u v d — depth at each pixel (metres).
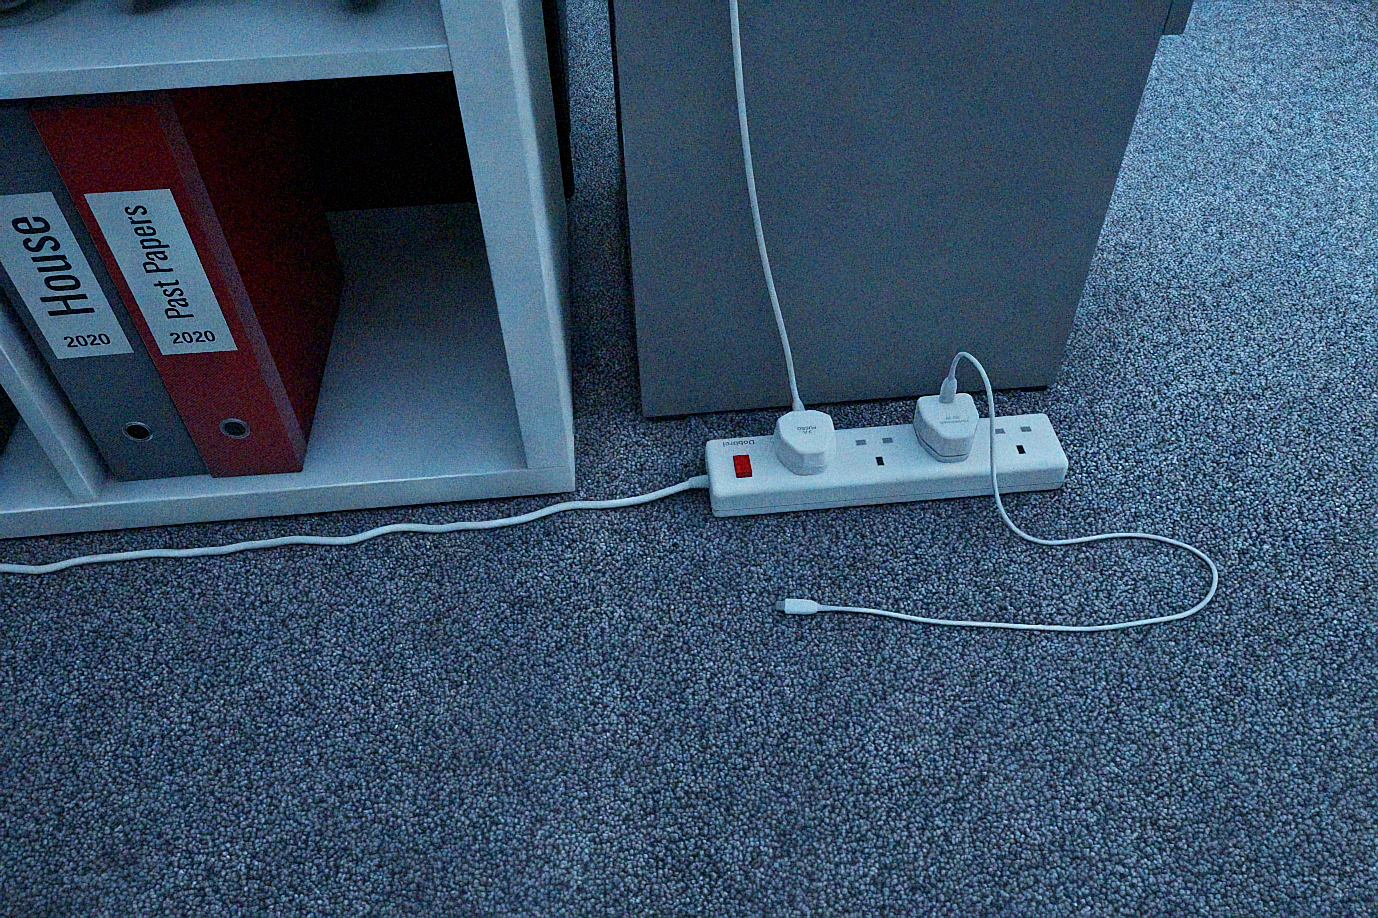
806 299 0.882
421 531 0.882
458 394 0.943
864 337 0.918
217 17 0.654
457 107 1.095
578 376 1.009
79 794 0.734
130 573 0.862
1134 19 0.734
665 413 0.961
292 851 0.704
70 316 0.758
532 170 0.709
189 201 0.697
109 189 0.686
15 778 0.743
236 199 0.778
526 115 0.696
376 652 0.807
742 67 0.732
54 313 0.755
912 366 0.947
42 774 0.745
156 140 0.665
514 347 0.787
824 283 0.872
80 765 0.749
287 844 0.708
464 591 0.844
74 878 0.695
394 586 0.848
